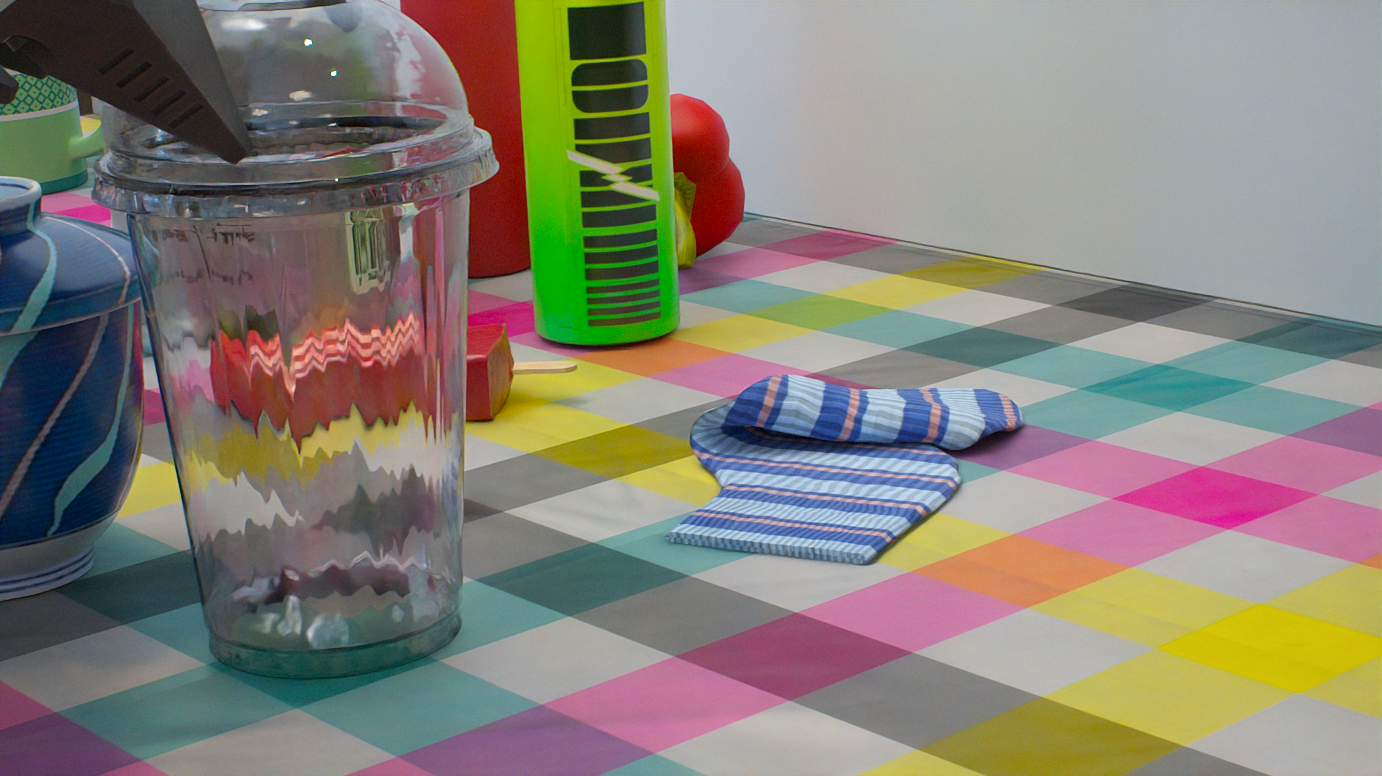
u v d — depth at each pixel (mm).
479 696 644
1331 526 740
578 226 962
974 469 809
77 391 709
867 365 937
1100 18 1027
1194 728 604
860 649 663
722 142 1080
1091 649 656
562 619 695
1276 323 969
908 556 732
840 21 1140
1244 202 992
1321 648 650
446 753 610
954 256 1106
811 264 1104
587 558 743
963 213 1107
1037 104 1062
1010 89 1072
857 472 799
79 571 745
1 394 695
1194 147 1005
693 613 695
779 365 943
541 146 961
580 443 857
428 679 657
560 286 972
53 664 679
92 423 715
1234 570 708
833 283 1067
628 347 979
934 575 715
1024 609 686
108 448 723
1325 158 959
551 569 735
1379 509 753
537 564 740
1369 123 941
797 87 1171
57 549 726
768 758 599
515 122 1096
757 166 1203
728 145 1085
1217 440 827
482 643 680
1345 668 636
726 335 990
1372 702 615
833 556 730
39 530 716
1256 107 978
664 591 713
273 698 649
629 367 950
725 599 704
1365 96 940
